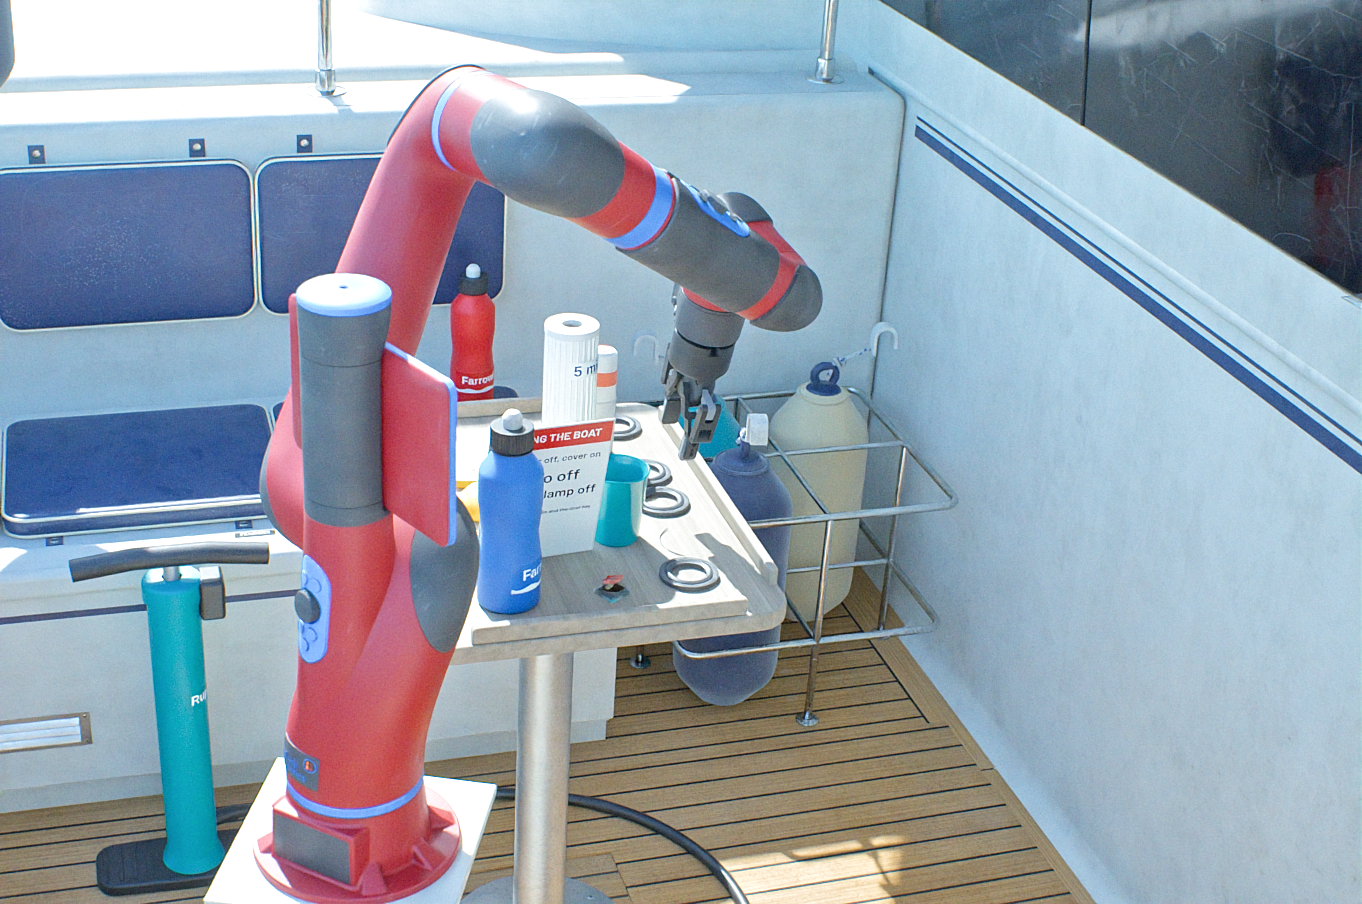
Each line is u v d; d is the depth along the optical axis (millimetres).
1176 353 2512
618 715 3155
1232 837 2469
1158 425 2571
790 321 2018
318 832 1796
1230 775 2463
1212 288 2383
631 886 2753
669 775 3004
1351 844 2220
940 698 3257
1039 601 2951
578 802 2906
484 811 1943
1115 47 2520
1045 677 2951
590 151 1723
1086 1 2574
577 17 3426
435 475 1613
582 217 1764
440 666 1759
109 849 2719
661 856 2819
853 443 3269
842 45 3402
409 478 1644
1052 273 2824
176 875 2678
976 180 3040
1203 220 2375
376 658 1731
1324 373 2174
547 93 1745
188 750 2597
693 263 1866
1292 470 2280
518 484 2036
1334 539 2210
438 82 1818
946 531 3265
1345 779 2223
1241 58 2232
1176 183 2430
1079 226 2734
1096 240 2690
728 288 1919
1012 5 2794
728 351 2198
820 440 3249
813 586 3373
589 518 2217
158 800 2870
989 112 2929
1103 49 2553
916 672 3327
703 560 2237
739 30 3419
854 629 3447
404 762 1787
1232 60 2251
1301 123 2137
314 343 1600
